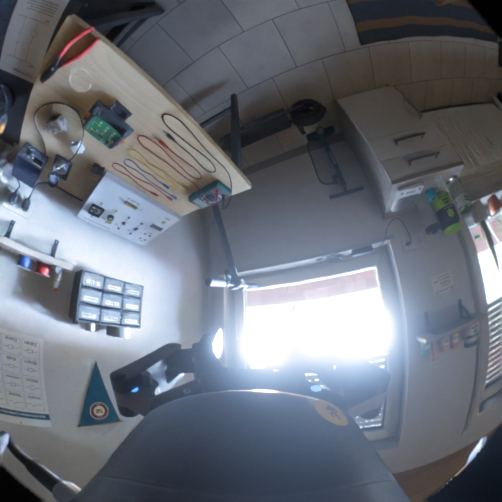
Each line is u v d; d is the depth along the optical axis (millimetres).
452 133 625
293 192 1346
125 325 724
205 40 718
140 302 789
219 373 70
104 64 268
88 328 570
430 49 405
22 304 409
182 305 1174
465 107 528
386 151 701
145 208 762
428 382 441
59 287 577
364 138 807
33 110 292
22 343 348
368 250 916
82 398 458
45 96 275
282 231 1284
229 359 1186
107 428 462
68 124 385
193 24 620
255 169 1628
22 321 386
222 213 1656
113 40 559
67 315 571
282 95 1052
